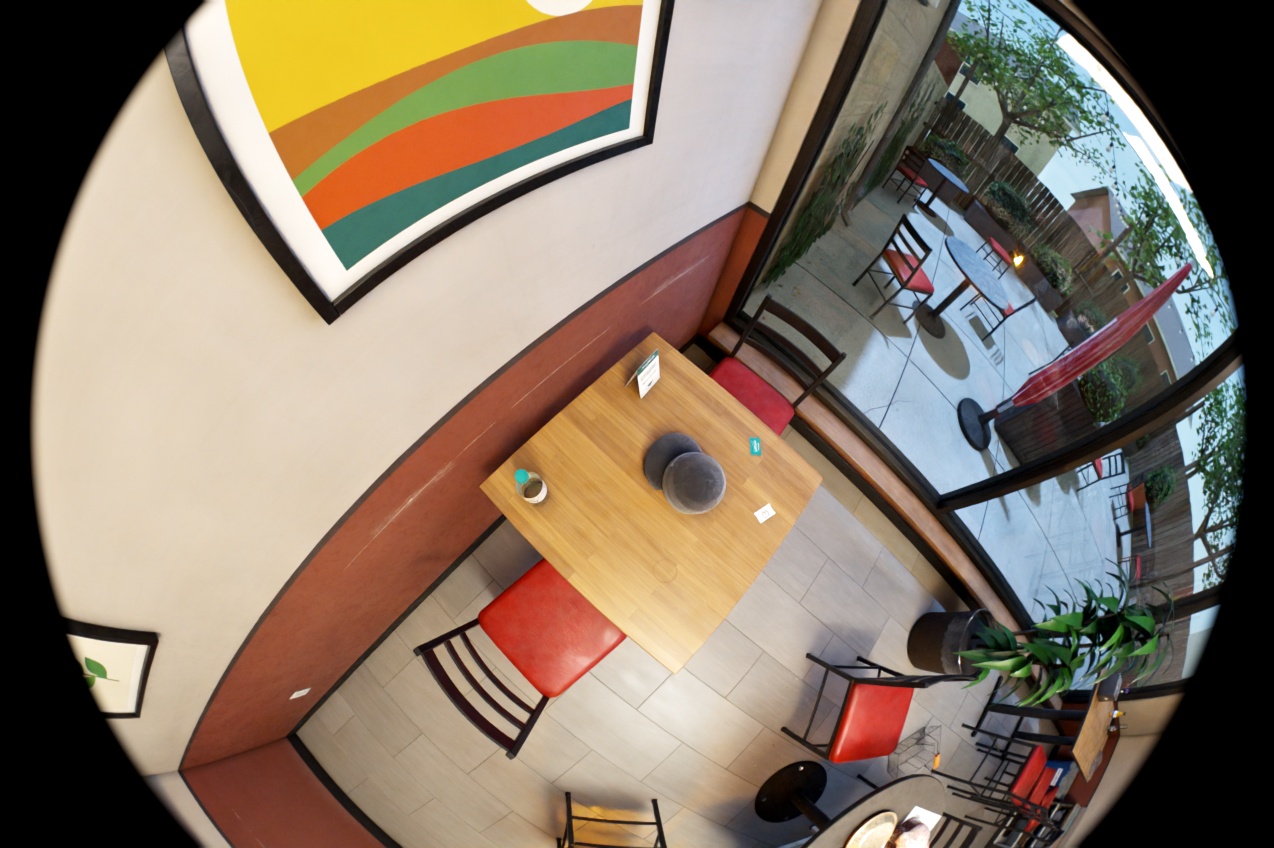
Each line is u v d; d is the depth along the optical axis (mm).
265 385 316
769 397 1475
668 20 323
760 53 523
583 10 253
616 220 724
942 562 1618
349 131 206
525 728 742
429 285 476
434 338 563
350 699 1116
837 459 1837
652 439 1048
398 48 166
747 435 1084
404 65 189
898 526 1763
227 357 240
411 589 1211
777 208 1135
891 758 1199
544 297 740
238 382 271
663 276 1129
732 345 1757
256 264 219
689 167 753
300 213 226
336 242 291
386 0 106
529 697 1304
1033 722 1112
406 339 510
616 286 948
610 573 893
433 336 558
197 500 256
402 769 1011
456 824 916
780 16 427
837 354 1183
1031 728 1086
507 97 315
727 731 1308
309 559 579
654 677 1403
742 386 1476
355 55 139
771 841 997
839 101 693
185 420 206
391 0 109
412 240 383
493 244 521
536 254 621
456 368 669
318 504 533
